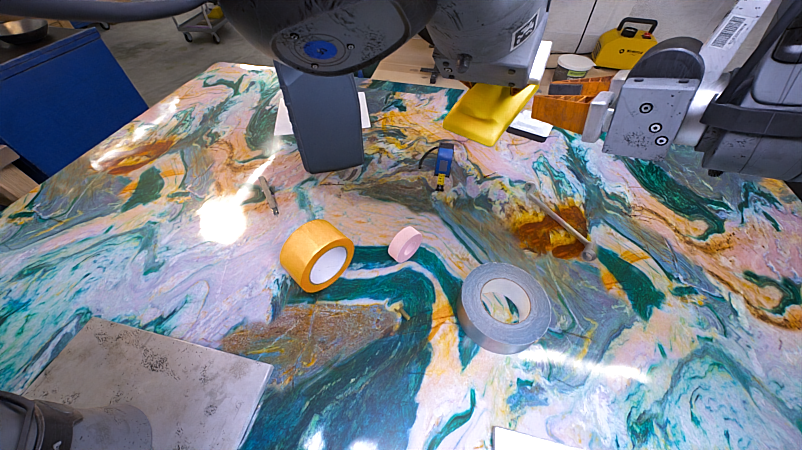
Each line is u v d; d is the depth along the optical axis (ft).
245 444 1.282
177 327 1.603
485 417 1.348
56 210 2.136
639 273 1.827
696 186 2.324
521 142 2.683
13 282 1.770
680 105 0.709
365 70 6.154
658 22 4.339
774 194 2.271
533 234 2.016
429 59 4.632
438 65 0.899
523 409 1.368
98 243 1.953
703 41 4.394
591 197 2.243
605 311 1.670
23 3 0.230
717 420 1.344
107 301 1.696
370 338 1.570
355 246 1.947
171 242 1.961
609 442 1.291
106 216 2.102
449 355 1.517
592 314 1.659
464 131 1.146
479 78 0.909
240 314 1.650
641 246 1.956
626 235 2.014
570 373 1.466
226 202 2.194
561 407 1.374
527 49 0.760
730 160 0.712
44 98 2.972
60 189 2.273
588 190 2.291
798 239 1.998
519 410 1.366
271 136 2.725
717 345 1.555
